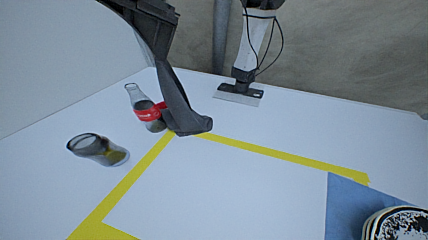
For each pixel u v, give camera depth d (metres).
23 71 0.362
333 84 0.946
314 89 1.020
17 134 0.385
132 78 0.649
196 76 0.703
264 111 0.528
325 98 0.624
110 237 0.242
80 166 0.330
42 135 0.388
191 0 0.773
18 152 0.347
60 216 0.259
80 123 0.428
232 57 0.992
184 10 0.825
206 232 0.255
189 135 0.419
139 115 0.329
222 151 0.386
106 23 0.493
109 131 0.412
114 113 0.470
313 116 0.524
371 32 0.673
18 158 0.335
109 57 0.546
